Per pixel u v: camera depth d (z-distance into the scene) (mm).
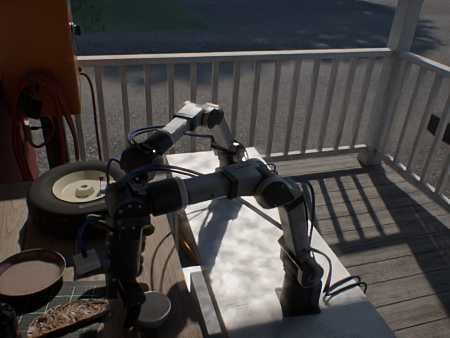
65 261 1120
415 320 1928
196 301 1693
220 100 4341
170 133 1029
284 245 935
